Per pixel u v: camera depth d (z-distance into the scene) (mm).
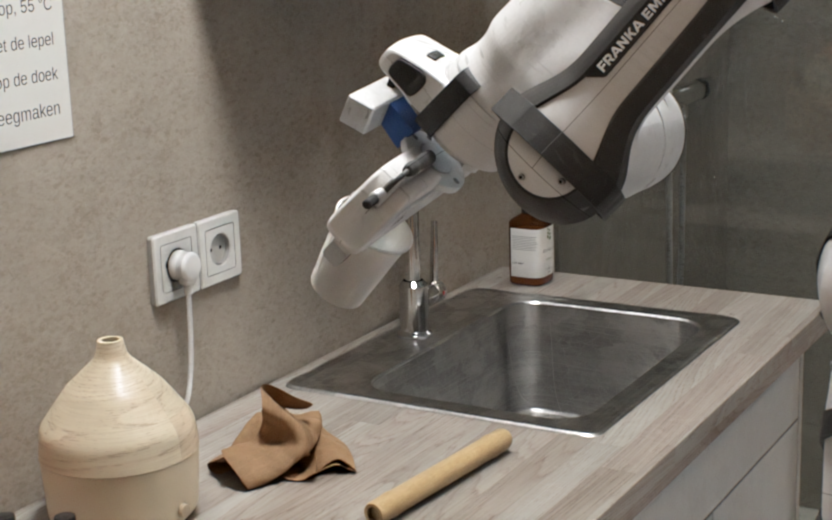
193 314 1849
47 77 1589
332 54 2064
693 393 1886
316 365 2051
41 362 1626
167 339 1810
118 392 1496
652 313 2232
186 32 1788
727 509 2041
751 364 1990
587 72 1031
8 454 1595
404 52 1188
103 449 1471
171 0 1759
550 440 1745
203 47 1819
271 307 1993
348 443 1758
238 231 1899
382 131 2197
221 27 1845
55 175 1618
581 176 1032
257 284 1961
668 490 1826
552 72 1130
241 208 1915
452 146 1177
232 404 1906
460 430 1787
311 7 2010
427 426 1804
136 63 1716
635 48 1017
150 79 1739
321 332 2104
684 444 1740
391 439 1766
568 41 1115
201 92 1823
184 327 1836
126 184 1720
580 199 1046
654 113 1106
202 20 1812
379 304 2235
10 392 1589
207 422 1844
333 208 2102
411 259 2128
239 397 1949
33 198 1593
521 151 1050
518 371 2328
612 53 1023
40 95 1583
